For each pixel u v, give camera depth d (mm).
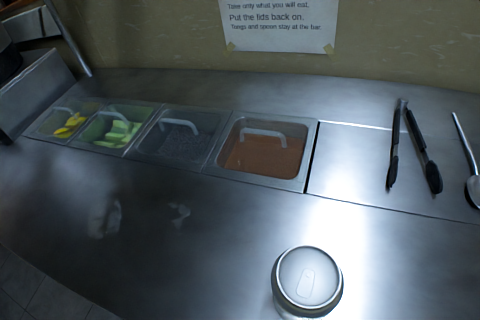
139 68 766
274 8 512
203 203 409
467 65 451
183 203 415
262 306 298
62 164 528
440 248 304
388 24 459
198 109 571
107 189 460
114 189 457
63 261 374
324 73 592
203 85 641
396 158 371
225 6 542
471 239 301
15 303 1183
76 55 732
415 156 404
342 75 580
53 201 461
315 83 576
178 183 444
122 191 451
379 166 403
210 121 573
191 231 379
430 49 462
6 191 502
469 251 292
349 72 568
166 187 442
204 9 564
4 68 615
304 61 586
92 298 331
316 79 585
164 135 598
